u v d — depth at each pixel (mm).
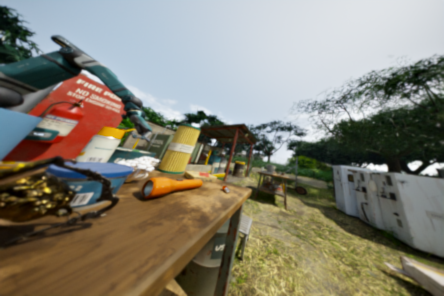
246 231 886
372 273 902
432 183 1498
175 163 541
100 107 1098
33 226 125
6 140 230
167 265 110
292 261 877
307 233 1327
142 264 105
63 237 118
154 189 229
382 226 1767
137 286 88
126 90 433
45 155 861
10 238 108
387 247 1337
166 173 513
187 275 573
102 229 137
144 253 116
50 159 112
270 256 892
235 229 411
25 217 96
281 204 2255
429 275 805
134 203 209
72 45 552
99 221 150
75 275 88
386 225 1717
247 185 3567
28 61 375
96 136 306
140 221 164
